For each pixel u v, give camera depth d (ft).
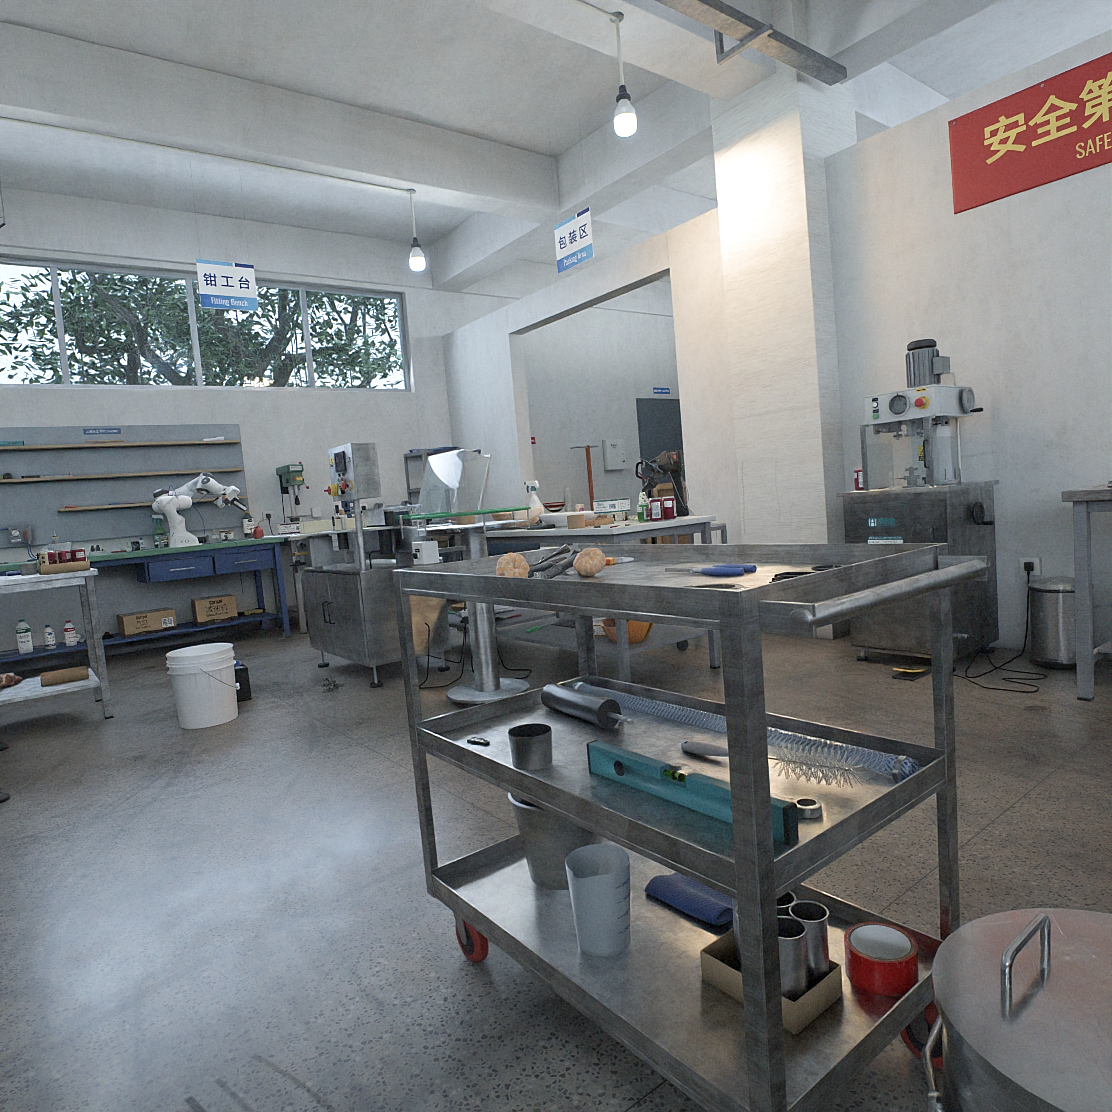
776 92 13.072
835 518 13.539
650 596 2.927
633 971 3.916
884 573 3.167
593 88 15.597
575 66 14.718
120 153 16.368
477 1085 3.829
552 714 5.234
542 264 27.110
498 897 4.787
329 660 15.828
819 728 4.187
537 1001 4.457
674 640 11.763
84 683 12.222
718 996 3.657
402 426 23.949
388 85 14.797
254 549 18.869
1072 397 10.628
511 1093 3.757
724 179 14.202
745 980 2.745
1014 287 11.054
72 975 5.072
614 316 29.499
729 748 2.677
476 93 15.399
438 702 11.639
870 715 9.177
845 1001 3.531
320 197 19.783
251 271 17.558
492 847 5.293
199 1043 4.302
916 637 11.012
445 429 24.913
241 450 20.770
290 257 21.516
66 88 12.274
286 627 19.357
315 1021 4.430
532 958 3.999
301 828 7.290
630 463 30.125
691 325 16.186
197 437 20.058
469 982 4.693
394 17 12.710
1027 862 5.471
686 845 2.930
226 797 8.291
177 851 6.976
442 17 12.833
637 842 3.170
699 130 15.038
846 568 2.983
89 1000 4.778
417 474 24.300
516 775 3.899
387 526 13.295
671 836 2.995
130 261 19.106
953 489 10.429
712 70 12.797
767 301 13.784
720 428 15.897
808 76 12.926
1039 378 10.942
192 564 17.990
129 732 11.365
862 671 11.238
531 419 27.078
